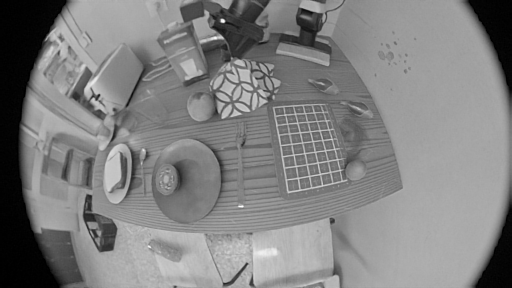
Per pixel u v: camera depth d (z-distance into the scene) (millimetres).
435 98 153
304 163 298
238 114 338
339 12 376
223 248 852
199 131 325
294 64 405
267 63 369
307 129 325
